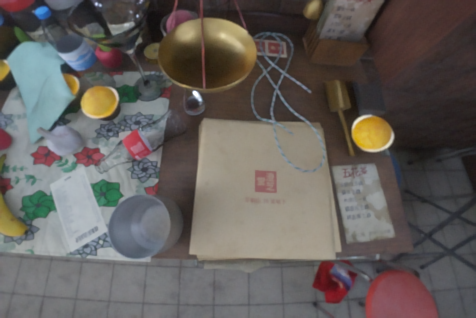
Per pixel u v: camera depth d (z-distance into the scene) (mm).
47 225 300
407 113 872
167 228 301
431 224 1151
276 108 397
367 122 319
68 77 345
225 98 400
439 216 1170
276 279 1023
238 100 400
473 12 218
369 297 631
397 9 329
